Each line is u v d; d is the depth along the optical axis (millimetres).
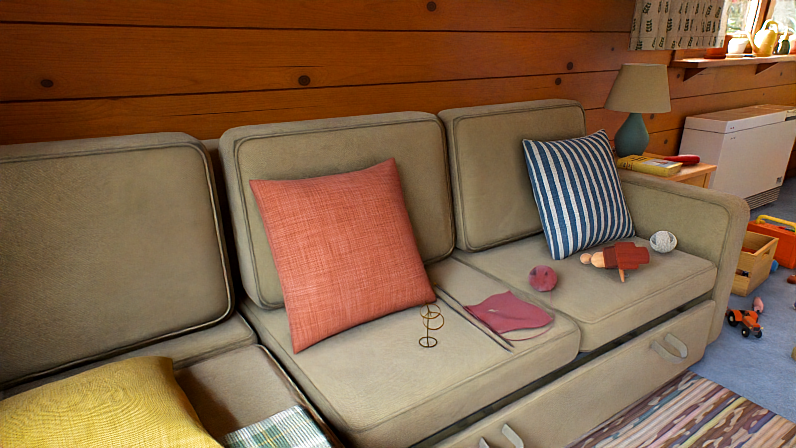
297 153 1275
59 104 1298
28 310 1008
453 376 1077
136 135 1153
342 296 1167
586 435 1497
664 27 2304
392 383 1045
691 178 2154
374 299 1216
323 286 1149
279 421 836
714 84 3129
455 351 1154
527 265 1595
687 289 1548
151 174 1098
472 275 1515
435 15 1854
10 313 993
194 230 1160
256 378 1060
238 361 1116
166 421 763
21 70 1239
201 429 773
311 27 1606
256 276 1269
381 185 1283
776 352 1917
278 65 1580
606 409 1437
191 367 1105
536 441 1268
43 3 1228
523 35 2127
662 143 2989
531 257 1656
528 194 1740
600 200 1674
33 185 984
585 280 1498
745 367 1827
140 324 1116
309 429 817
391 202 1281
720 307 1748
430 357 1131
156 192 1104
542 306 1361
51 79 1275
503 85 2143
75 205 1021
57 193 1004
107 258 1059
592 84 2473
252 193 1234
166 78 1416
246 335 1220
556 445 1328
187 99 1461
